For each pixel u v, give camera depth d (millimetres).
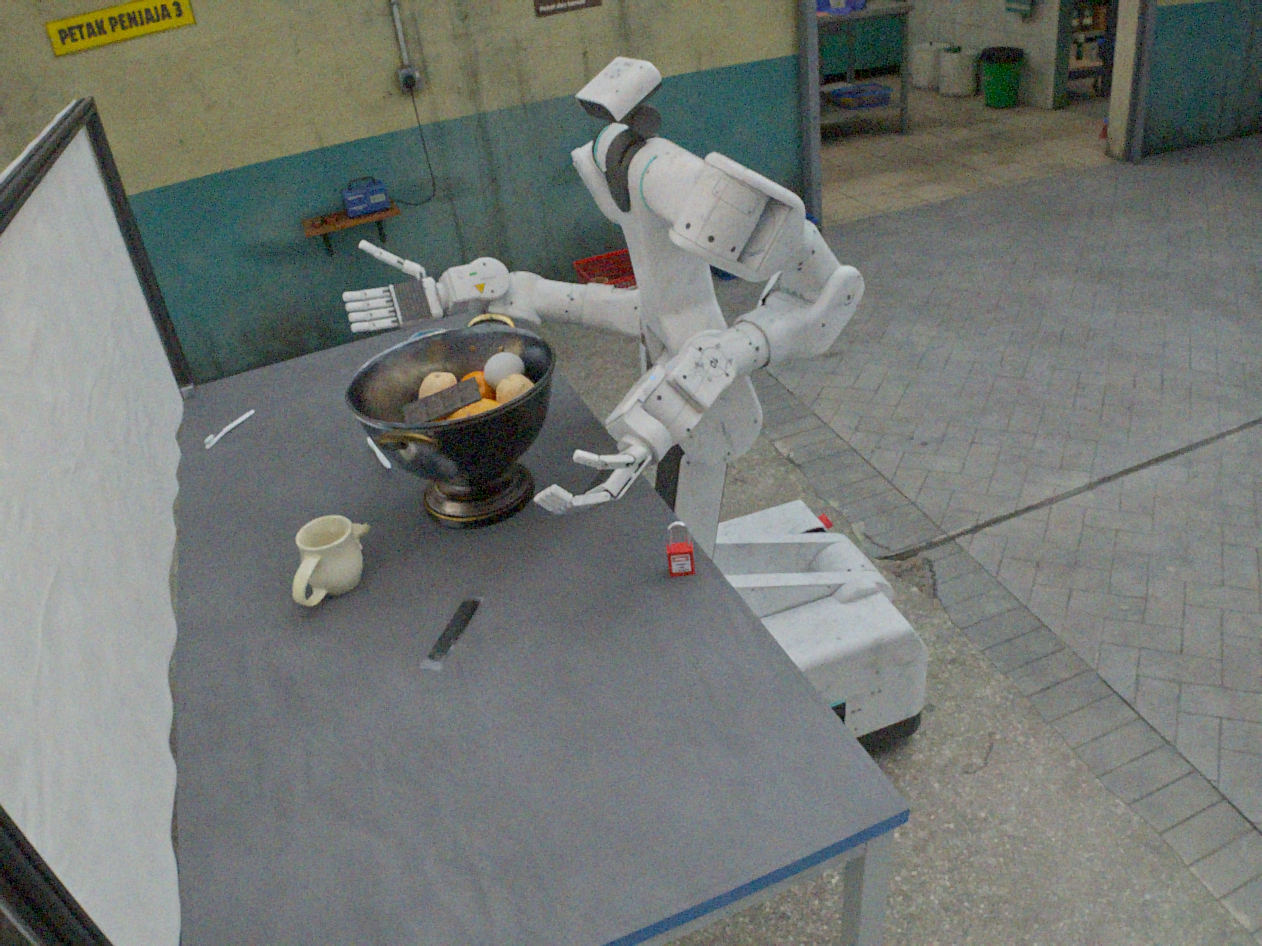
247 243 3917
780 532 2179
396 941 950
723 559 2047
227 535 1626
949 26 7313
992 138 6067
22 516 932
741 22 4222
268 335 4143
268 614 1430
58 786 812
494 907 974
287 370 2180
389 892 1001
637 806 1066
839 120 6812
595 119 4209
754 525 2212
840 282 1458
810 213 4776
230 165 3739
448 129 3997
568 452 1728
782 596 1940
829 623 1910
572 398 1899
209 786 1151
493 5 3809
